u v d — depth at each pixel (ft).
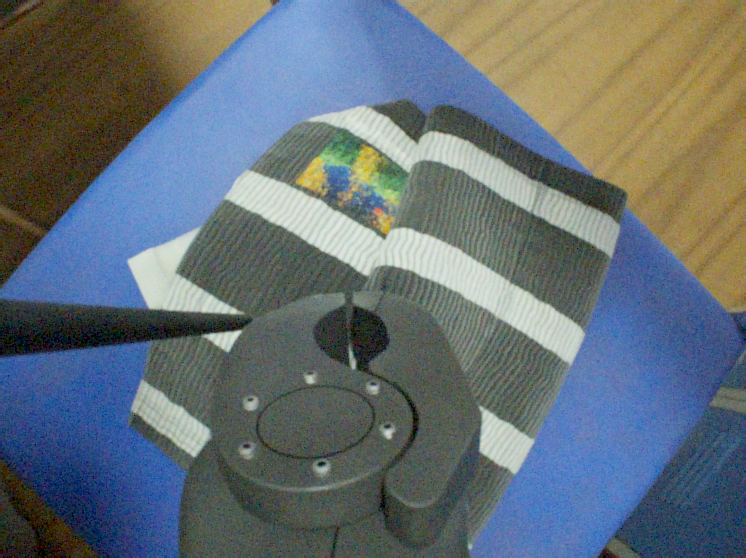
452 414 0.347
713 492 1.889
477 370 0.868
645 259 1.049
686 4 2.884
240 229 0.834
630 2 2.834
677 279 1.054
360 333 0.579
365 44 1.027
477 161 0.915
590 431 1.003
